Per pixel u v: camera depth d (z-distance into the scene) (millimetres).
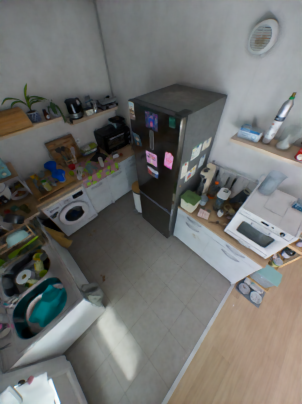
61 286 1494
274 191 1417
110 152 2634
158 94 1409
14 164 2080
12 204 1980
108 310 1950
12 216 1499
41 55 1723
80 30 1841
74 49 1893
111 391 1521
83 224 2736
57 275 1425
